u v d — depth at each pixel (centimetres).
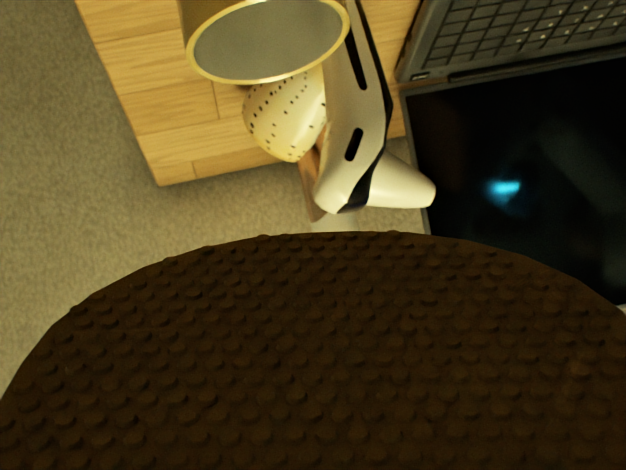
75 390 12.1
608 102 69.6
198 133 71.0
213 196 81.8
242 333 13.2
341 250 15.7
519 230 68.3
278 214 81.4
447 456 10.4
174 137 70.7
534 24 62.9
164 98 63.6
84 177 82.1
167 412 11.6
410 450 10.5
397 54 65.5
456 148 67.7
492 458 10.4
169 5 52.2
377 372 12.1
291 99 59.0
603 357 12.2
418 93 67.4
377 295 14.2
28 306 78.5
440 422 11.1
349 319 13.5
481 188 67.9
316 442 10.9
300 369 12.3
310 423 11.2
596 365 12.1
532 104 68.7
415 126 67.3
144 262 79.8
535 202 68.6
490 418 11.1
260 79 44.8
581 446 10.5
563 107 69.1
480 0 57.4
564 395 11.5
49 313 78.4
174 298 14.4
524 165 68.5
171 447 10.9
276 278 14.7
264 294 14.3
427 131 67.4
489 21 60.5
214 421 11.3
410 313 13.5
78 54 85.8
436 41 61.6
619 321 13.1
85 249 80.1
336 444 10.8
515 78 68.6
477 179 67.9
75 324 13.8
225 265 15.3
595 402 11.2
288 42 45.1
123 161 82.7
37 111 84.0
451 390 11.6
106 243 80.3
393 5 58.3
